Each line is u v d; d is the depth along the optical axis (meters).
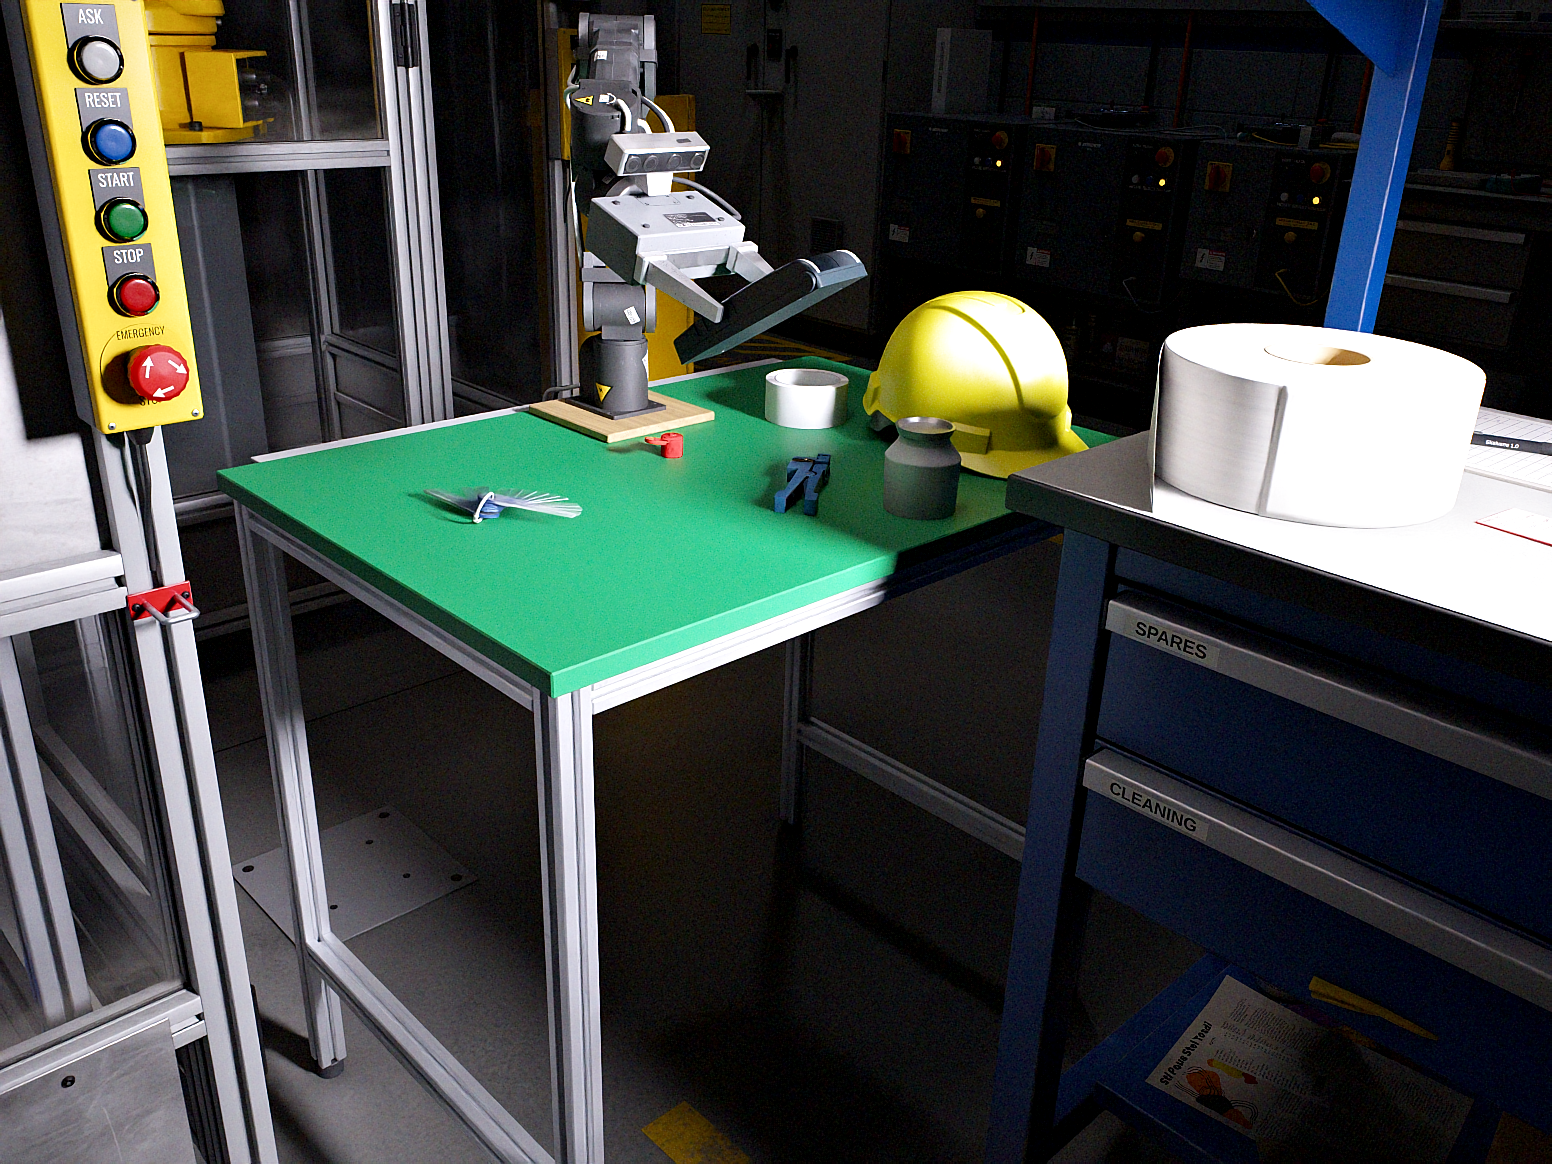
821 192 5.259
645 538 1.204
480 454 1.419
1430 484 0.990
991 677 2.725
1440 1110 1.384
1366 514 0.984
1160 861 1.125
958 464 1.270
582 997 1.106
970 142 4.636
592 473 1.372
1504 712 0.894
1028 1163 1.354
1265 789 1.032
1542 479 1.108
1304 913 1.035
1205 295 4.444
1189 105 4.599
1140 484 1.069
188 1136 1.206
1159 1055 1.446
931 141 4.759
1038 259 4.552
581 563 1.143
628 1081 1.651
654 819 2.197
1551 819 0.878
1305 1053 1.454
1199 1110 1.373
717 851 2.118
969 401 1.401
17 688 1.101
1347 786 0.981
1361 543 0.959
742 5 5.317
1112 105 4.668
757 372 1.798
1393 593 0.876
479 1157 1.533
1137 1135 1.598
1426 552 0.946
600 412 1.533
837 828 2.190
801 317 5.559
